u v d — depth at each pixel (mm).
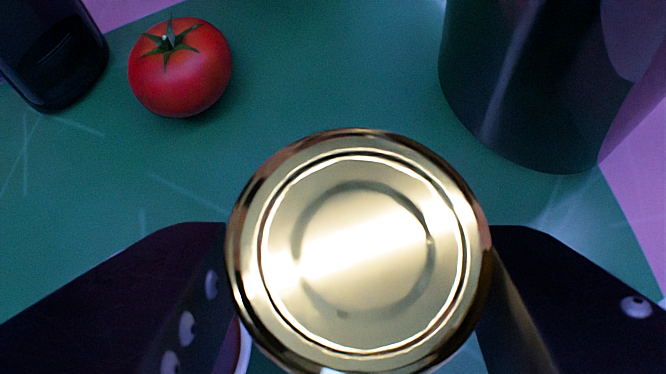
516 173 269
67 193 277
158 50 256
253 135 285
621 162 269
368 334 97
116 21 324
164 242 108
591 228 256
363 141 110
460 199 107
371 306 99
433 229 105
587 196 262
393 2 317
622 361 66
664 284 241
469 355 235
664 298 238
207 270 103
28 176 283
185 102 259
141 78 253
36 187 280
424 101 288
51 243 266
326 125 285
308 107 290
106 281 91
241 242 101
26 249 265
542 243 106
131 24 322
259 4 321
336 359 94
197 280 96
